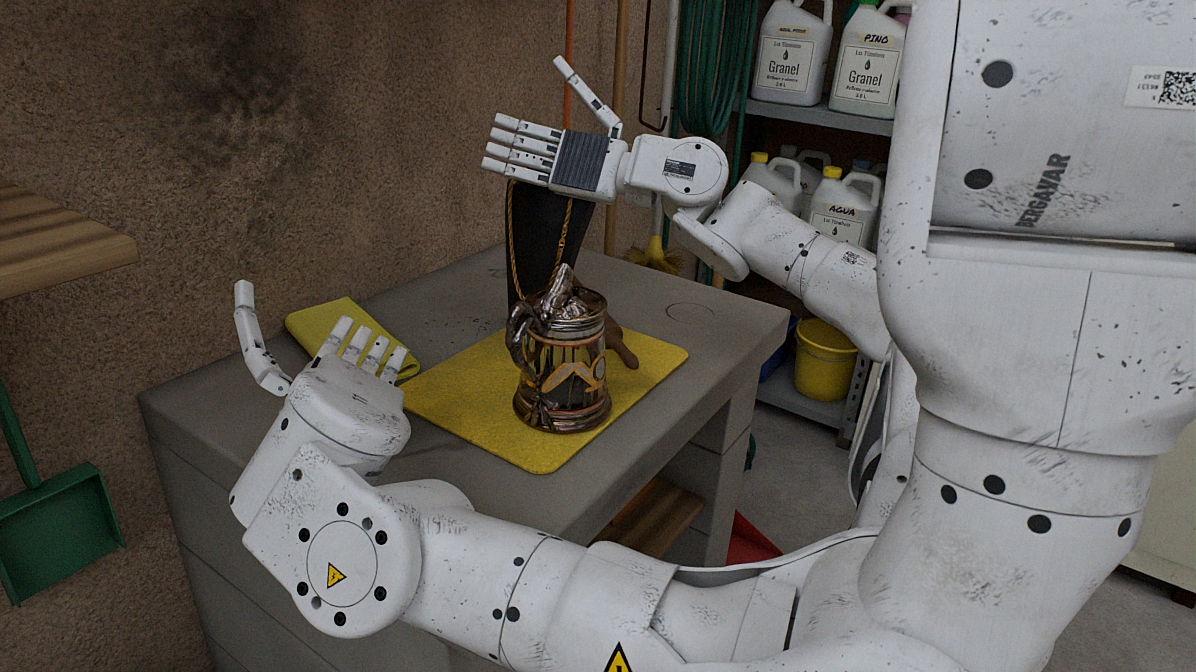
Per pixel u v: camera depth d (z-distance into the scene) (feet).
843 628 1.020
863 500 1.826
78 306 2.539
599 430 2.686
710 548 4.199
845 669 0.953
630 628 1.177
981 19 0.873
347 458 1.430
